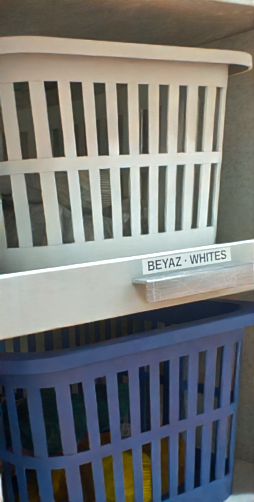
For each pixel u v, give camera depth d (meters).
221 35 1.070
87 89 0.829
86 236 0.909
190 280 0.804
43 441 0.827
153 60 0.880
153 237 0.909
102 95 1.227
